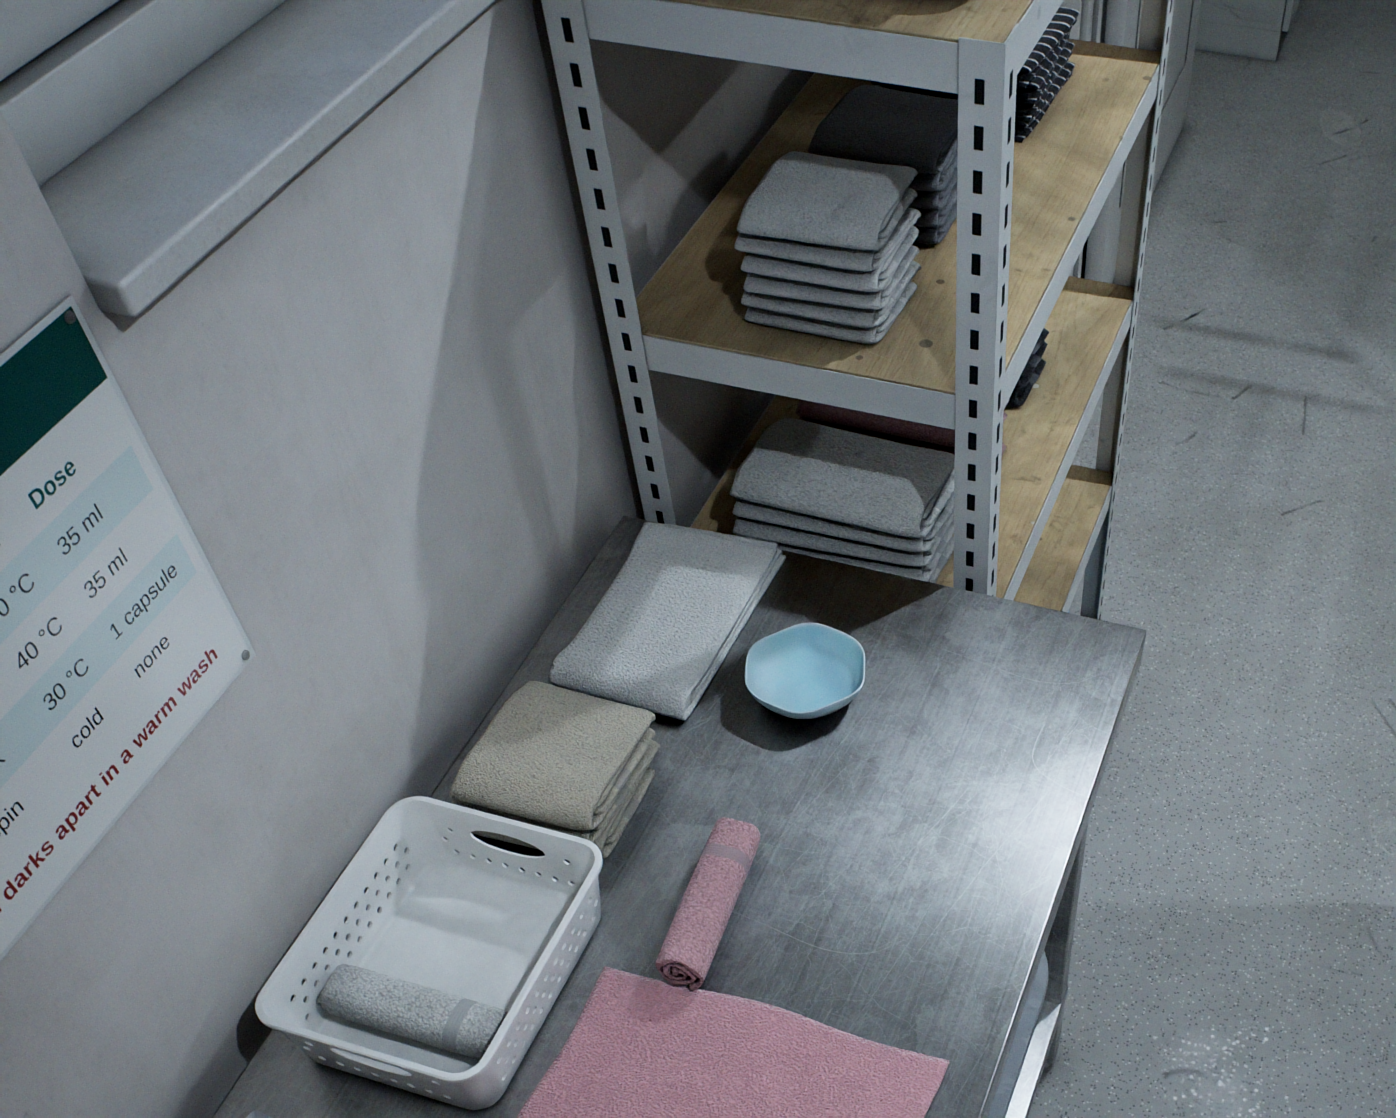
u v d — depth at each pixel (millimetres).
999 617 1527
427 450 1276
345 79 1039
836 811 1373
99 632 968
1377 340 3311
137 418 957
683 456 1784
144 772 1041
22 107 930
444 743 1424
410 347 1216
